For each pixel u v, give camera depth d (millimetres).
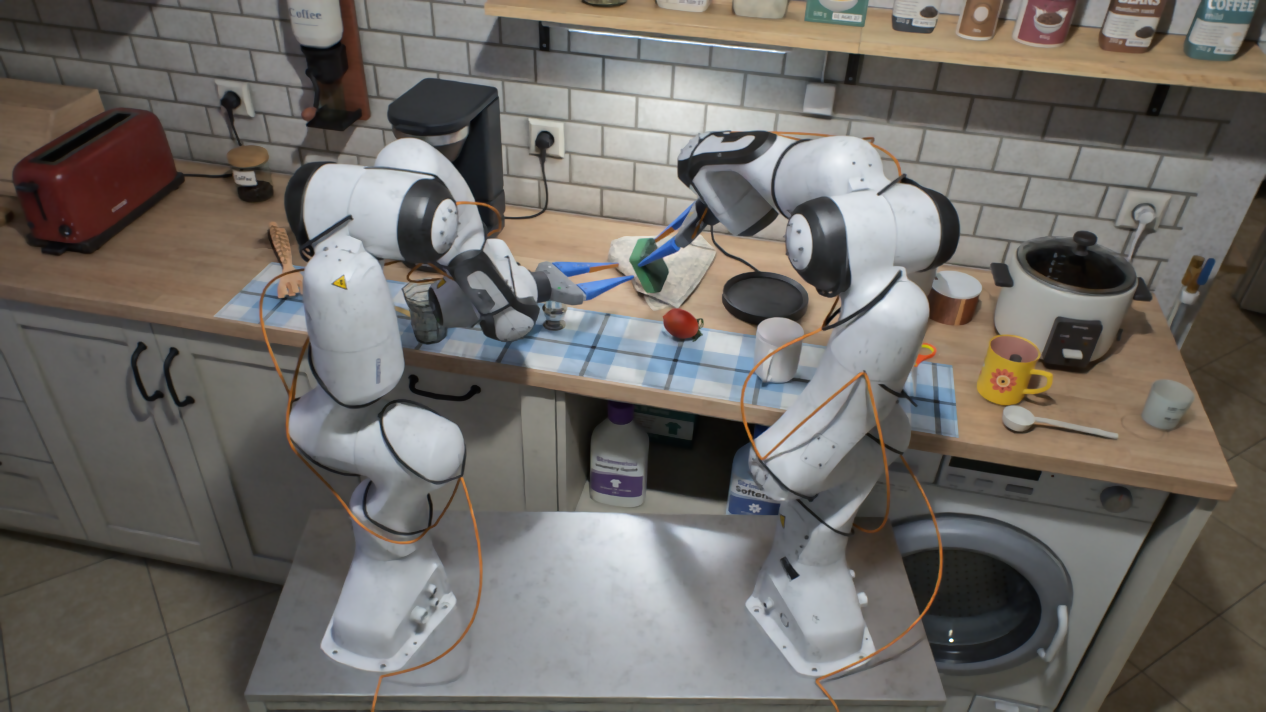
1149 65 1589
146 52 2217
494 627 1468
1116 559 1798
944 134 1925
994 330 1886
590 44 1974
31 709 2137
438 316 1575
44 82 2330
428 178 1162
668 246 1675
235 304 1863
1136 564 1813
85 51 2252
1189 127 1818
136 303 1855
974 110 1884
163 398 2021
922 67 1857
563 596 1521
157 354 1944
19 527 2536
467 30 2014
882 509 1852
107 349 1979
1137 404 1709
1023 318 1769
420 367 1781
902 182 1199
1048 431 1638
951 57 1628
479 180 2014
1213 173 1860
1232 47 1600
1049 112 1858
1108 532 1764
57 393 2099
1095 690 1928
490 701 1380
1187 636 2413
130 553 2497
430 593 1441
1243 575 2585
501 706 1390
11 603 2367
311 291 1114
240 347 1881
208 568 2461
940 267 2080
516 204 2242
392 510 1318
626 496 2026
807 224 1106
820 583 1420
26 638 2286
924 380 1742
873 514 1864
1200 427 1662
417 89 1930
